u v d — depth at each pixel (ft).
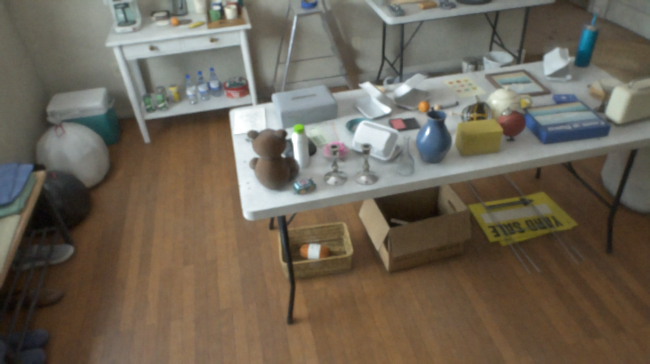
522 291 7.322
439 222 7.310
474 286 7.445
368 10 12.013
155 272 8.019
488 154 6.056
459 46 13.197
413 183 5.722
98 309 7.469
